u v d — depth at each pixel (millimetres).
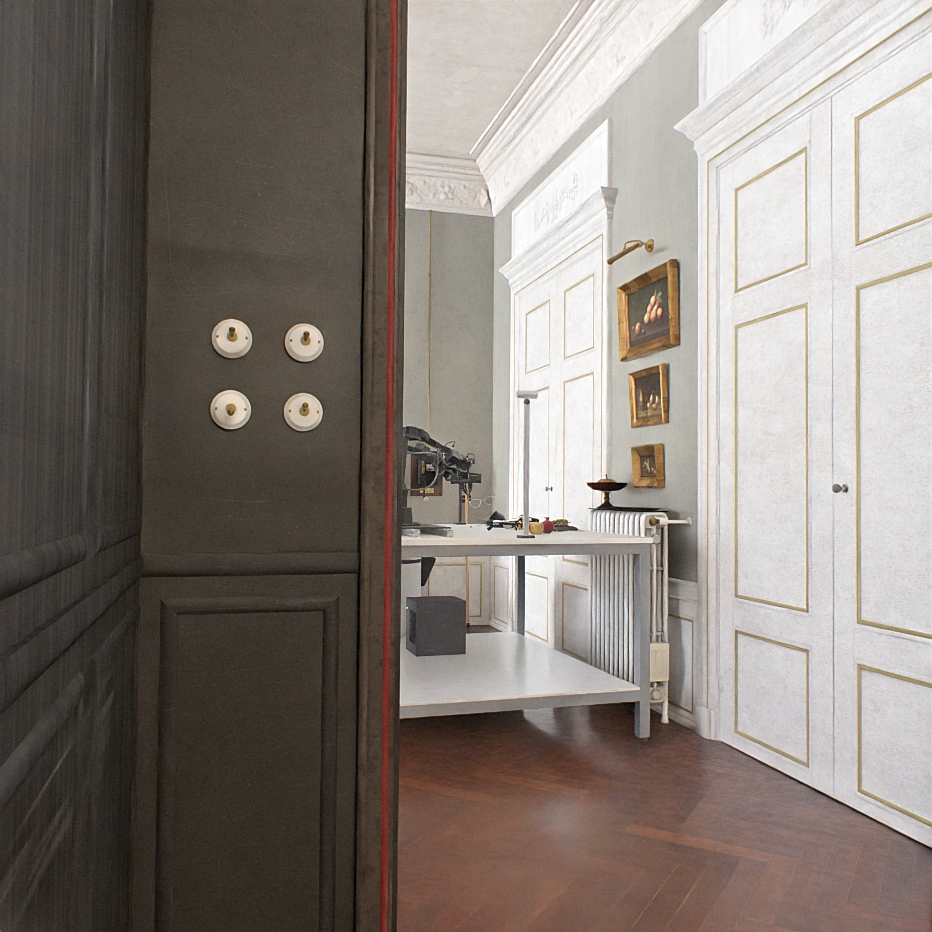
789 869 2446
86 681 886
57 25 686
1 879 559
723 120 3684
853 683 2924
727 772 3293
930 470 2622
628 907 2212
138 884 1391
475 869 2426
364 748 1473
